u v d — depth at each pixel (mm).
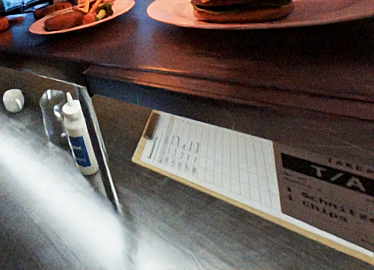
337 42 179
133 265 297
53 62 346
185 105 182
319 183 141
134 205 369
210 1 248
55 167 489
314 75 151
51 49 381
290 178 151
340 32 191
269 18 219
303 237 278
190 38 265
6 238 375
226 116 161
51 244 348
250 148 402
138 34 330
